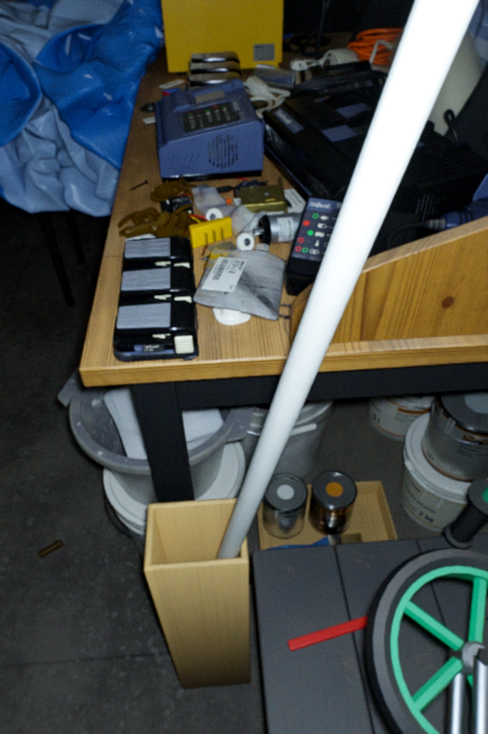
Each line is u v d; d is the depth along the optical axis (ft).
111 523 4.107
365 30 3.979
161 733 3.124
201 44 4.003
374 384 2.149
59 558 3.910
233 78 3.437
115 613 3.621
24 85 4.222
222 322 1.975
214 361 1.840
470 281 1.739
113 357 1.857
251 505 1.824
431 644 2.351
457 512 3.733
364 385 2.149
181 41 3.975
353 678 2.259
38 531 4.069
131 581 3.778
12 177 4.642
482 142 2.576
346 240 0.996
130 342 1.780
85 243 7.059
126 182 2.839
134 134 3.319
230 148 2.700
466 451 3.360
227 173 2.793
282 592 2.525
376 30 3.579
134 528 3.317
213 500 2.374
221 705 3.222
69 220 6.296
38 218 7.564
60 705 3.235
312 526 4.029
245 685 3.297
